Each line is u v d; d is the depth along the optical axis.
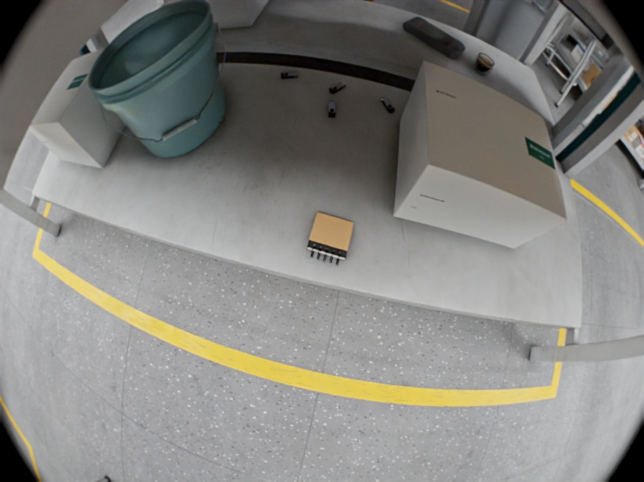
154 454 0.561
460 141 0.391
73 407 0.554
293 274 0.525
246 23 0.737
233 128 0.615
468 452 0.602
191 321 0.697
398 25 0.787
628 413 0.509
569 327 0.512
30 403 0.486
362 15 0.794
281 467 0.591
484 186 0.379
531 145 0.408
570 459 0.522
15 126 0.063
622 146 1.158
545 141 0.418
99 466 0.493
